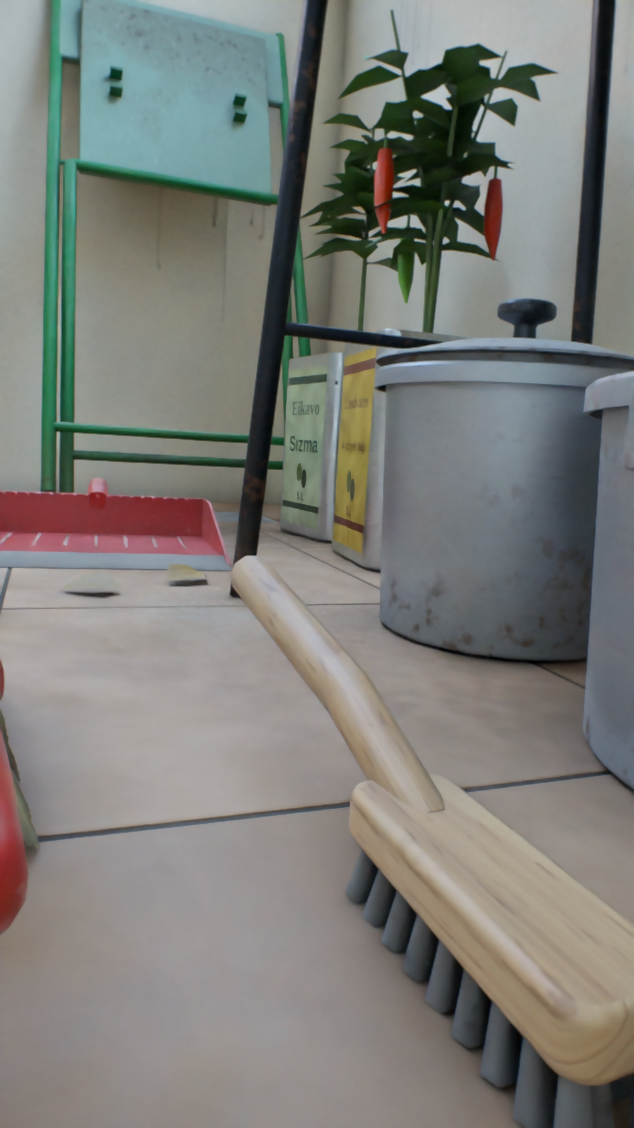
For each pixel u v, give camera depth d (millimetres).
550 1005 119
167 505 861
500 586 424
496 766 285
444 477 429
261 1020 151
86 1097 130
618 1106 135
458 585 434
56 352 1024
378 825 174
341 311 1374
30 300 1259
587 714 307
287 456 992
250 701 340
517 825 240
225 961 168
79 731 292
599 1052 114
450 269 1000
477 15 935
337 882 202
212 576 645
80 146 1114
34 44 1195
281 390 1438
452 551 433
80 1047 141
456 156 750
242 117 1207
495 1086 138
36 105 1212
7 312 1250
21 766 258
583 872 214
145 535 855
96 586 539
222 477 1426
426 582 447
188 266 1339
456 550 431
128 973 162
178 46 1202
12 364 1266
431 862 156
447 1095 135
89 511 837
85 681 352
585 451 408
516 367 394
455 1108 133
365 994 160
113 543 772
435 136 717
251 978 163
